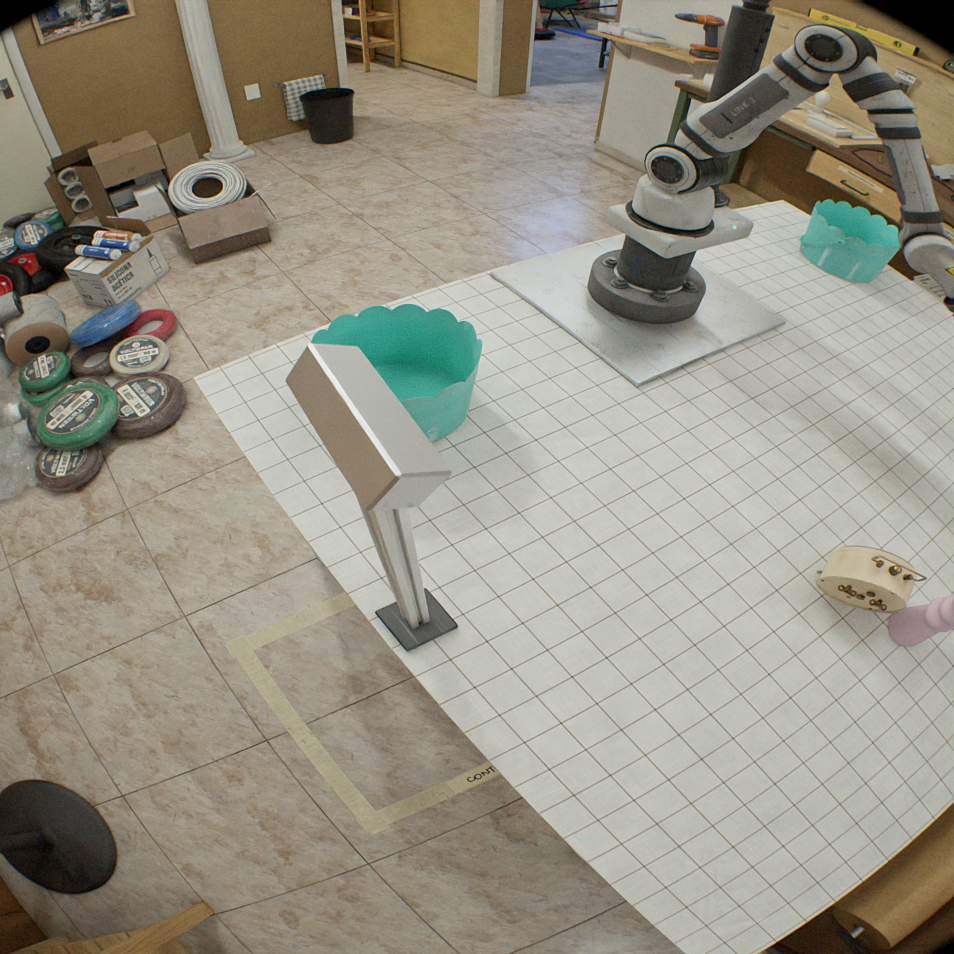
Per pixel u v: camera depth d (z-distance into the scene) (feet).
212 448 5.817
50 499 5.513
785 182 6.968
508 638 2.127
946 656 2.035
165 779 4.200
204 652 4.794
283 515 5.455
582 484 2.443
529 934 3.569
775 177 7.039
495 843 4.022
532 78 11.617
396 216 7.839
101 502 5.502
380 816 4.131
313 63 8.186
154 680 4.645
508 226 7.714
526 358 2.779
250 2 6.258
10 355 6.014
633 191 8.390
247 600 5.042
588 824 1.774
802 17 4.141
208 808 4.095
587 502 2.403
